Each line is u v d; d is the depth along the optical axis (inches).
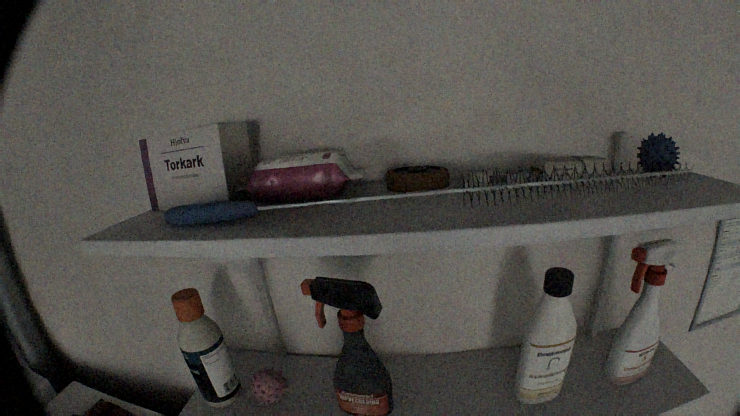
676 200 9.54
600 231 8.87
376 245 9.30
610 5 14.14
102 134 17.60
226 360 15.85
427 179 13.24
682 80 14.83
